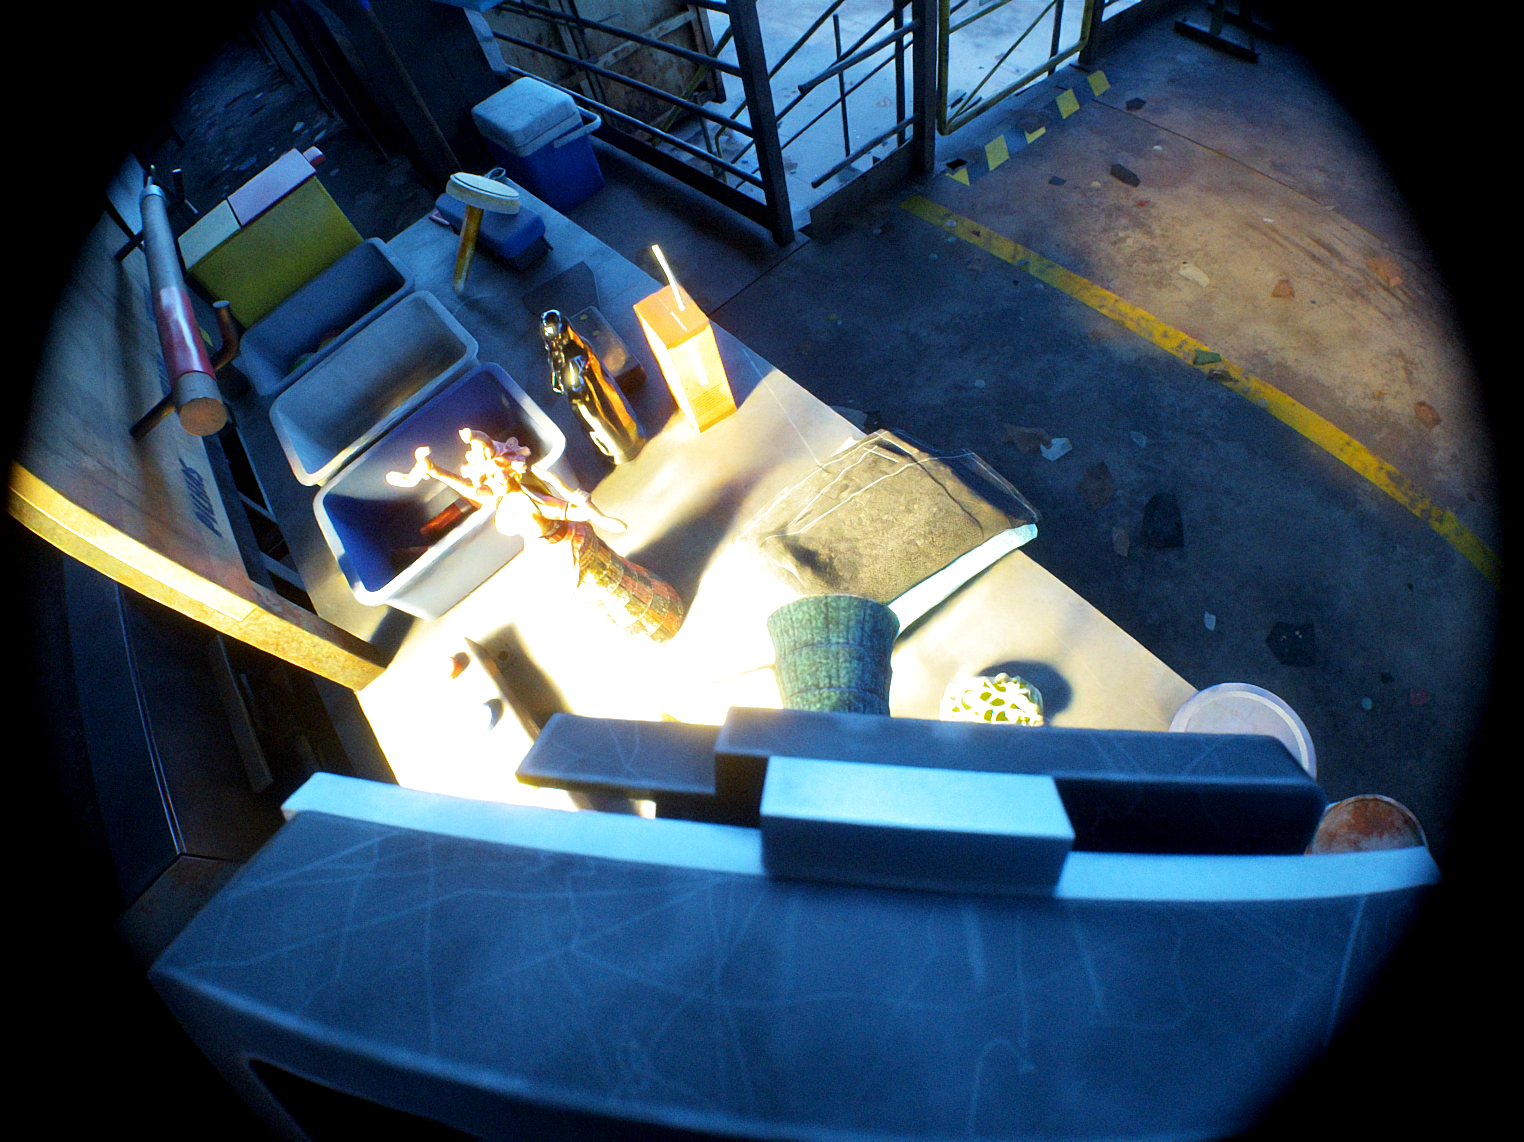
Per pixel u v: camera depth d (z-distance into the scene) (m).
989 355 1.629
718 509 0.537
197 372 0.328
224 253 0.614
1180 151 1.866
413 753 0.451
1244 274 1.608
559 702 0.486
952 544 0.430
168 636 0.653
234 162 3.281
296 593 1.075
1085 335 1.605
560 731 0.064
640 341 0.641
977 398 1.577
